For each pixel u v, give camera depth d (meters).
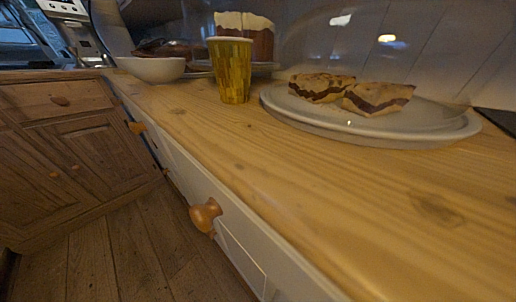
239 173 0.103
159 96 0.282
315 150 0.130
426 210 0.081
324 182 0.097
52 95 0.626
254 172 0.104
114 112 0.792
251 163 0.112
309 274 0.095
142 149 0.986
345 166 0.112
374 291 0.053
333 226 0.072
